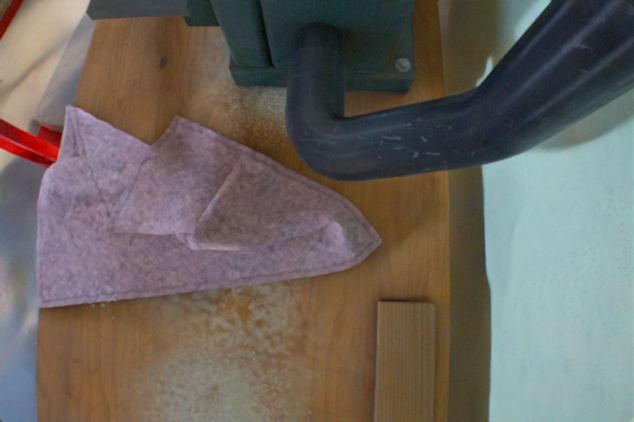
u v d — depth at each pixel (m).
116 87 0.500
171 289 0.440
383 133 0.294
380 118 0.301
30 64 1.379
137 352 0.431
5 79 1.365
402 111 0.294
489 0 0.475
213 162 0.472
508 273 0.414
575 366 0.281
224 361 0.433
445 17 0.667
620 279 0.241
